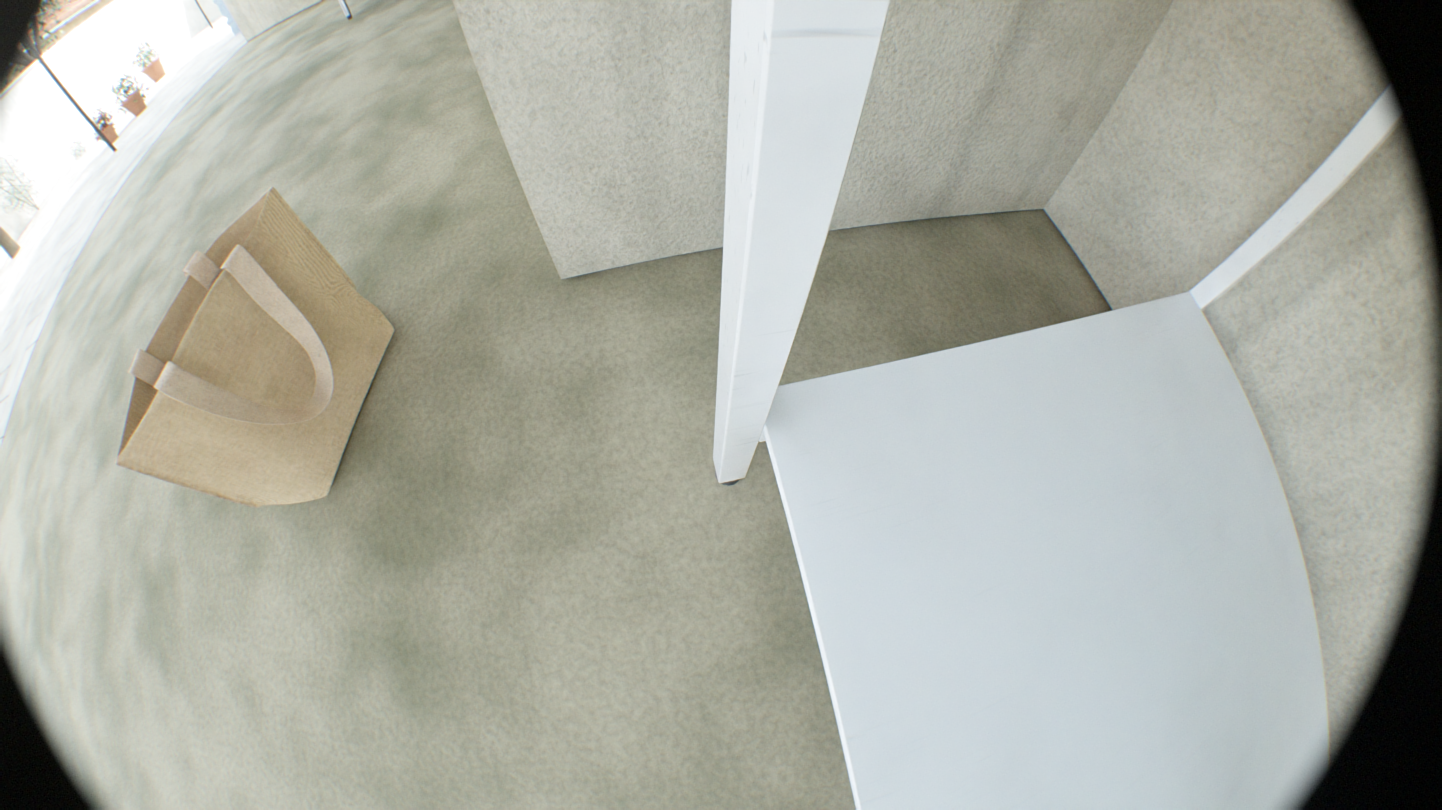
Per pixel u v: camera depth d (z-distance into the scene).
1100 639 0.287
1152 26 0.413
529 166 0.554
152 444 0.318
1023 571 0.328
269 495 0.518
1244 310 0.422
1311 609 0.224
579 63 0.443
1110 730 0.241
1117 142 0.605
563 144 0.538
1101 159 0.658
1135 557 0.318
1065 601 0.310
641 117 0.531
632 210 0.674
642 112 0.524
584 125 0.521
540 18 0.382
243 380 0.439
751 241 0.178
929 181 0.736
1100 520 0.341
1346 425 0.241
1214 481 0.340
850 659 0.308
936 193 0.769
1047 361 0.425
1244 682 0.218
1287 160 0.280
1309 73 0.190
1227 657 0.240
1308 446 0.310
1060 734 0.251
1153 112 0.500
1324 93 0.179
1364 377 0.209
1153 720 0.233
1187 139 0.452
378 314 0.711
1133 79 0.513
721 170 0.640
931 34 0.467
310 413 0.532
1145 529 0.329
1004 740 0.259
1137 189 0.595
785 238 0.180
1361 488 0.205
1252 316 0.408
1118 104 0.569
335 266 0.638
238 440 0.442
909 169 0.702
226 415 0.391
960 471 0.376
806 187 0.156
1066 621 0.301
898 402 0.410
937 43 0.480
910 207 0.795
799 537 0.357
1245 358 0.432
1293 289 0.322
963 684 0.289
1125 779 0.211
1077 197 0.754
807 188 0.156
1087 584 0.314
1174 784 0.189
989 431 0.392
